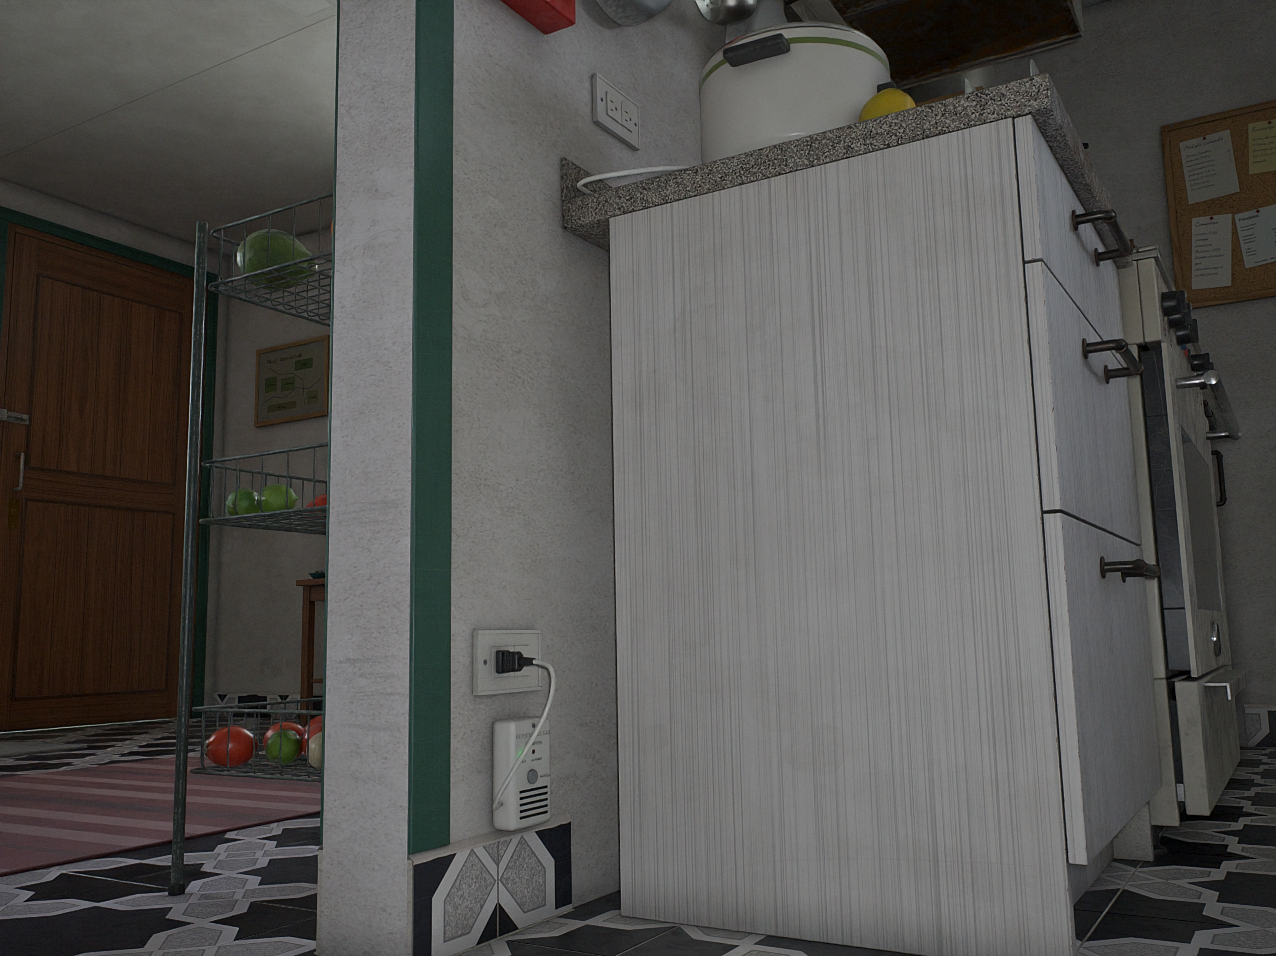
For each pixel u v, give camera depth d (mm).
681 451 1330
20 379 4492
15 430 4455
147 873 1603
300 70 3694
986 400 1147
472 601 1240
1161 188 3243
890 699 1164
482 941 1190
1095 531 1265
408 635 1149
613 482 1518
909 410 1189
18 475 4448
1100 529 1331
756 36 1384
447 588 1197
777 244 1294
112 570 4755
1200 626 1688
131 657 4794
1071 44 3427
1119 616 1362
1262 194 3092
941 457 1165
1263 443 3032
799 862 1195
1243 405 3068
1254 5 3169
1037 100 1154
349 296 1252
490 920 1204
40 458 4529
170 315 5121
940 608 1148
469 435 1262
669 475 1335
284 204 4816
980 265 1167
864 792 1167
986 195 1172
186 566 1520
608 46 1616
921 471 1174
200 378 1563
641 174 1666
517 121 1401
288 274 1576
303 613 4428
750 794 1234
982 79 2768
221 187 4624
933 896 1118
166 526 5001
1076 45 3418
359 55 1290
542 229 1427
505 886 1231
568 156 1496
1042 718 1084
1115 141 3326
